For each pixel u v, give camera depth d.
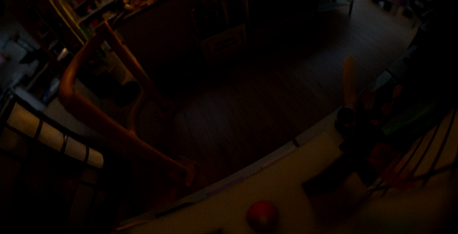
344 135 1.071
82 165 0.873
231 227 0.538
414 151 0.424
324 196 0.530
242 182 0.626
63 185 0.711
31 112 0.591
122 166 1.307
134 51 1.470
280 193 0.575
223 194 0.613
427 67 0.618
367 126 0.722
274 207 0.513
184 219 0.578
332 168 0.393
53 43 1.957
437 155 0.243
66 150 0.782
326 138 0.649
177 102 1.678
